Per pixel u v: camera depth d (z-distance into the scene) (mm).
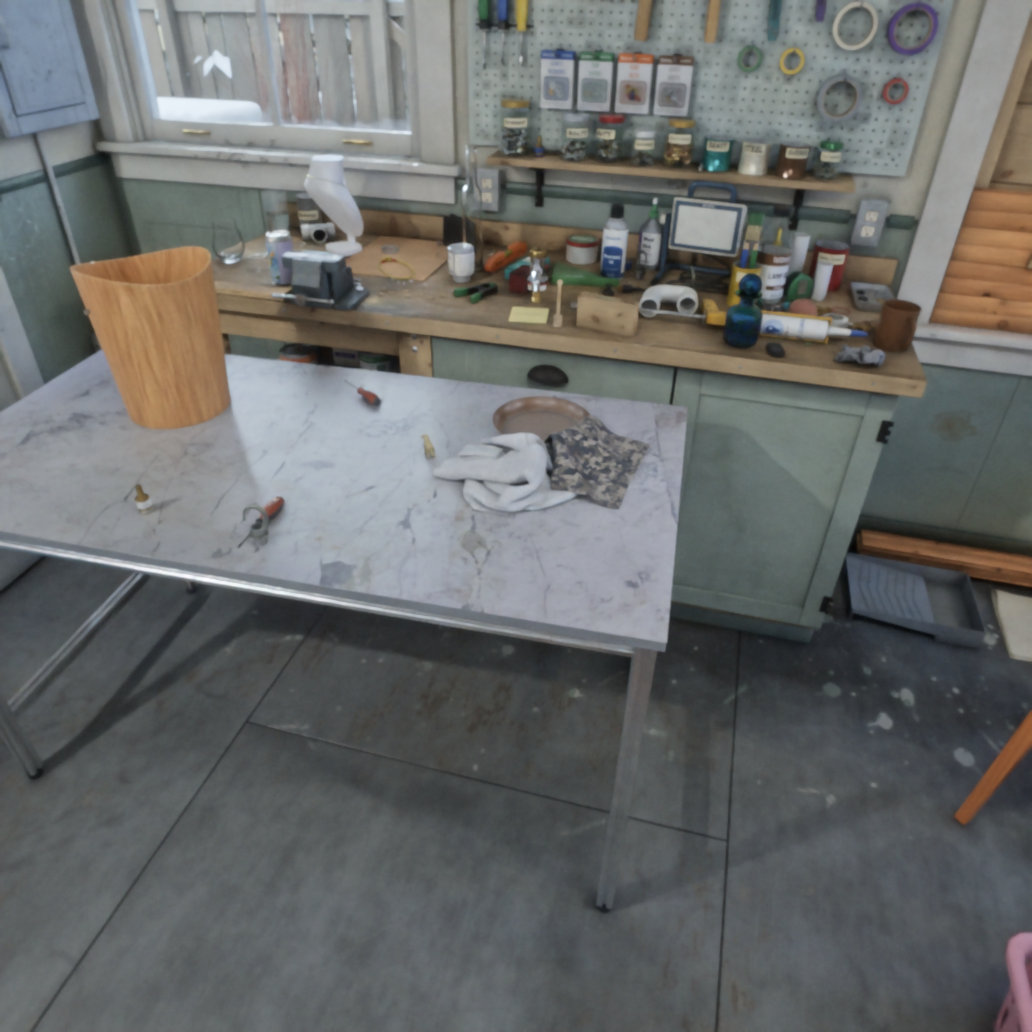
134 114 2413
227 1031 1382
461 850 1682
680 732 1954
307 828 1718
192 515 1317
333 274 1836
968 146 1855
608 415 1636
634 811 1768
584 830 1727
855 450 1771
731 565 2056
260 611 2291
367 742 1912
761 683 2093
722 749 1913
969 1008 1431
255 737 1918
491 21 1974
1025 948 1311
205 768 1841
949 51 1775
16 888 1588
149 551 1235
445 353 1914
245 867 1640
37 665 2098
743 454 1860
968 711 2021
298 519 1313
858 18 1769
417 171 2221
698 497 1963
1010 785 1835
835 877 1643
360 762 1864
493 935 1534
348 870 1640
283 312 1912
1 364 2197
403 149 2280
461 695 2041
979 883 1633
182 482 1400
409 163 2220
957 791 1820
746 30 1841
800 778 1846
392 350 1949
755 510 1940
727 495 1937
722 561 2057
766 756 1897
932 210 1955
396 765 1859
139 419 1555
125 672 2084
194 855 1659
